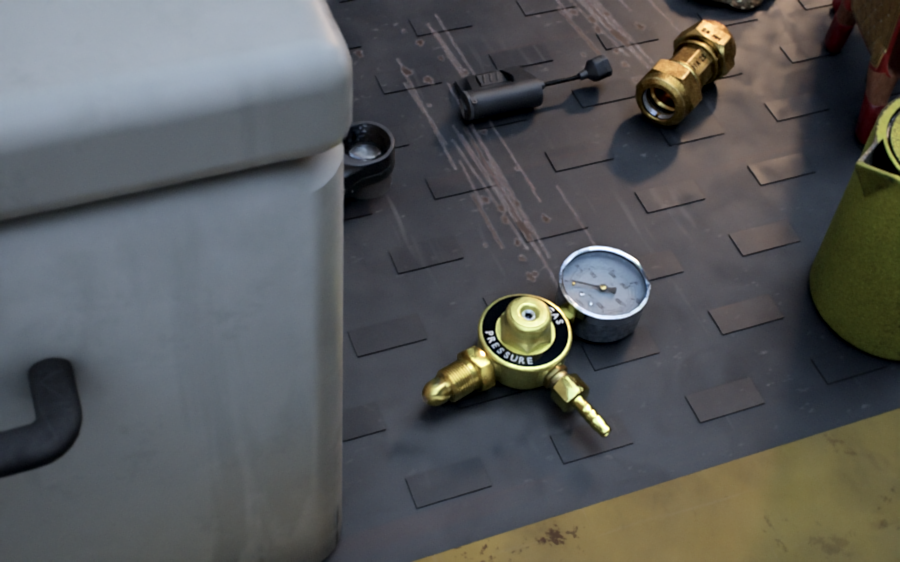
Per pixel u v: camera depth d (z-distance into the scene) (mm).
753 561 762
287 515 680
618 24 1090
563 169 970
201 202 485
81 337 511
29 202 446
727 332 880
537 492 788
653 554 760
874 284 830
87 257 478
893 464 815
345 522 764
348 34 1051
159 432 580
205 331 537
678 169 982
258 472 637
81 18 453
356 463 791
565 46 1066
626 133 1003
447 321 868
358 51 1038
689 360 863
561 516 771
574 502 785
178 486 619
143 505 621
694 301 897
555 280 900
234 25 457
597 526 769
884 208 793
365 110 996
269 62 449
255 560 705
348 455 794
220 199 487
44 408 499
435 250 907
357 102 1001
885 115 809
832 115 1037
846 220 838
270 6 465
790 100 1042
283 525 687
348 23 1062
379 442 802
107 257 482
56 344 508
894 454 820
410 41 1054
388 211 929
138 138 443
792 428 834
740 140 1008
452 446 804
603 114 1015
